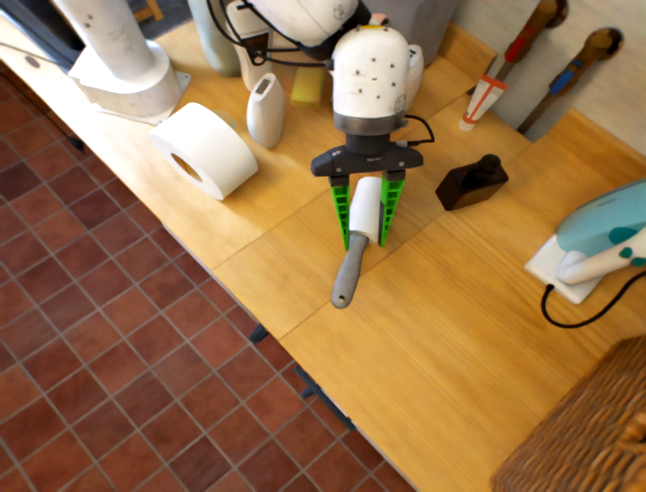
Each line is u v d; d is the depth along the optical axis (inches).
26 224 64.54
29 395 56.36
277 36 32.65
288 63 18.00
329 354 24.64
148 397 56.82
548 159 29.83
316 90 29.82
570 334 25.65
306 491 53.81
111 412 56.01
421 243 27.28
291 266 26.39
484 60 29.91
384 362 24.62
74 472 53.59
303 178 28.57
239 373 58.31
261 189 28.15
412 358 24.77
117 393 56.88
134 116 29.26
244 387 57.73
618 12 23.06
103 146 28.76
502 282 26.60
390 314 25.60
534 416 23.96
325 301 25.71
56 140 69.70
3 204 65.42
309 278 26.17
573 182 29.28
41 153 68.69
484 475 22.84
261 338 45.25
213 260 26.32
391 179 20.72
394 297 25.97
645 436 18.84
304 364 24.40
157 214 27.22
